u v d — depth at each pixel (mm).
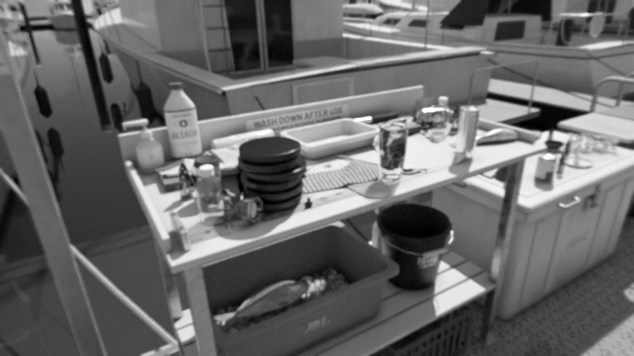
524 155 1321
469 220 1881
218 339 1099
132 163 1273
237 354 1164
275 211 991
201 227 932
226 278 1463
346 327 1395
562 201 1699
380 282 1379
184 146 1259
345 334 1400
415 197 1949
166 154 1318
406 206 1715
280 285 1501
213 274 1434
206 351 977
